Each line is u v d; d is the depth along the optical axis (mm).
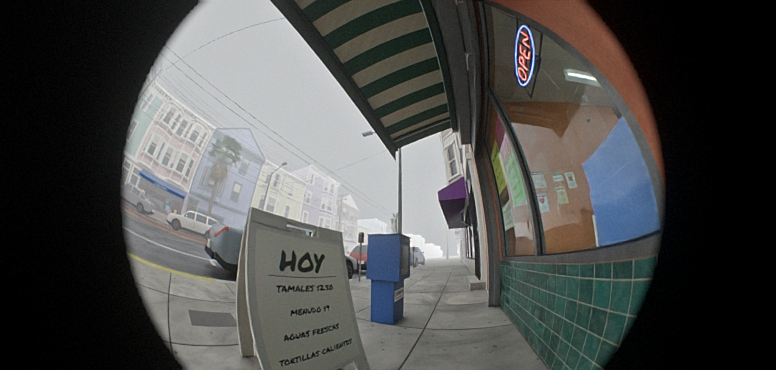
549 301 547
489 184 2188
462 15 768
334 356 541
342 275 885
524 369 374
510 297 1243
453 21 887
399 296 1671
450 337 1048
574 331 249
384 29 1144
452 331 1162
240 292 500
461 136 2409
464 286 3276
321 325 600
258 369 350
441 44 1318
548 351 360
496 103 1314
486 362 583
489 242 1974
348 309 791
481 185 2272
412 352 866
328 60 1244
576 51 178
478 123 2096
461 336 1031
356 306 2008
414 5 923
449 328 1239
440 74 1727
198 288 807
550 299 542
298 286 618
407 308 2007
